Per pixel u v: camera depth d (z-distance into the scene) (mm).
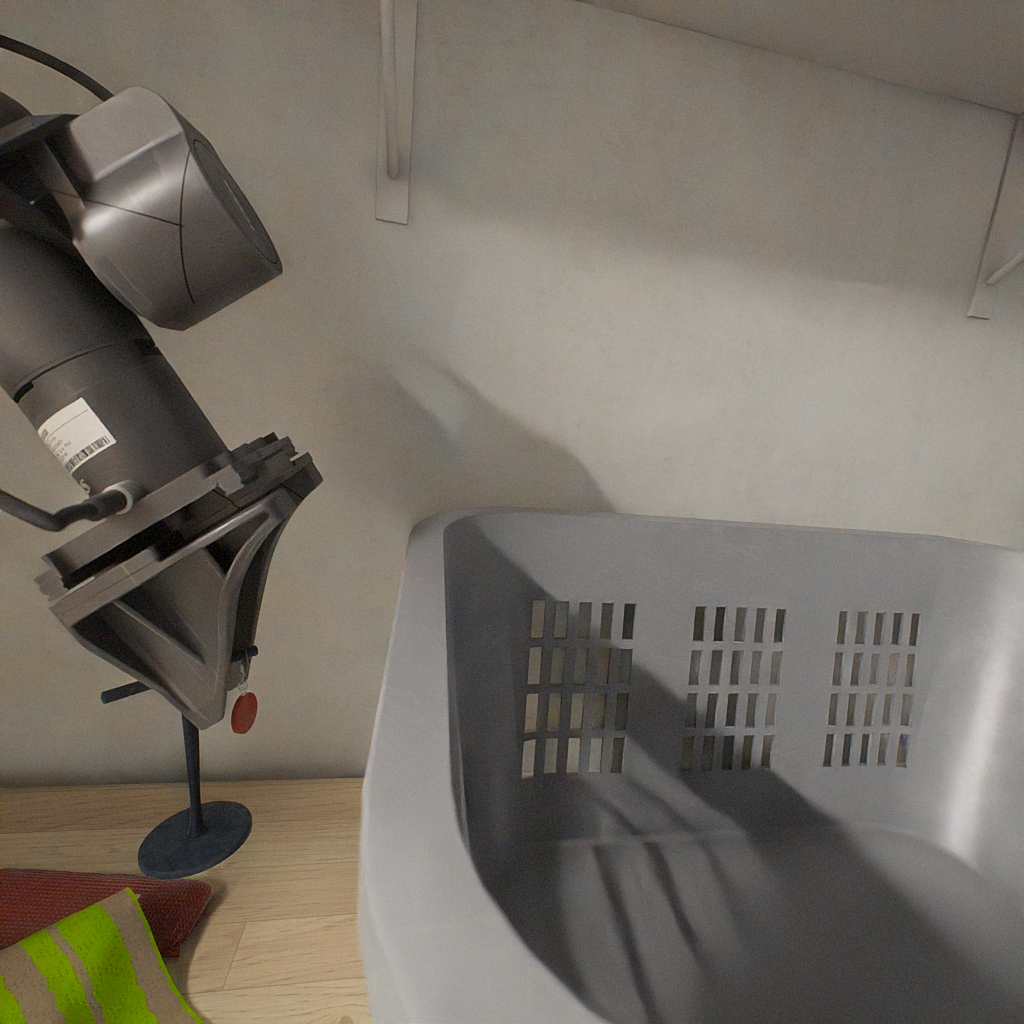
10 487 394
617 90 406
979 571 462
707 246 443
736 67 417
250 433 414
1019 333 512
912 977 349
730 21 390
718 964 344
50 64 270
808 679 453
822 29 388
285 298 398
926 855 451
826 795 465
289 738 474
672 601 424
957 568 467
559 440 457
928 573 467
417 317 417
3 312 198
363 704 479
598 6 391
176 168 196
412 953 87
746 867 419
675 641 427
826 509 518
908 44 393
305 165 382
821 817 466
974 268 489
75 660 428
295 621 452
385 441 433
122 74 353
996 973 358
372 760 129
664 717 431
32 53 271
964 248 483
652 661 425
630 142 416
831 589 451
